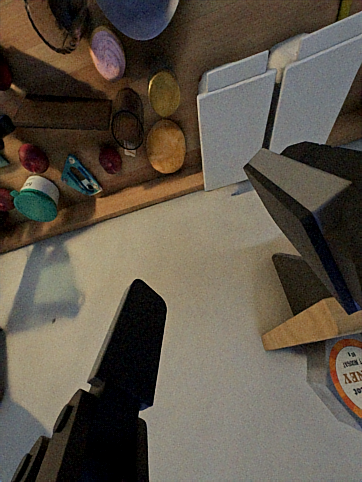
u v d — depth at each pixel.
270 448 0.259
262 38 0.340
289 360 0.298
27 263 0.540
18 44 0.299
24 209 0.466
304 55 0.263
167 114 0.337
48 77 0.336
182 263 0.422
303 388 0.279
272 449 0.258
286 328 0.193
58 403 0.350
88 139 0.431
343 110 0.474
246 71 0.267
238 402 0.289
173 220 0.485
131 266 0.451
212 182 0.418
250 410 0.282
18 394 0.375
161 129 0.402
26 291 0.493
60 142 0.426
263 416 0.276
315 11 0.324
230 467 0.260
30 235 0.560
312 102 0.313
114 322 0.062
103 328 0.396
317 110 0.326
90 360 0.372
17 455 0.327
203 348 0.335
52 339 0.412
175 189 0.503
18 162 0.447
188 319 0.363
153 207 0.523
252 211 0.441
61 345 0.401
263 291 0.354
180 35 0.320
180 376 0.323
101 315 0.411
